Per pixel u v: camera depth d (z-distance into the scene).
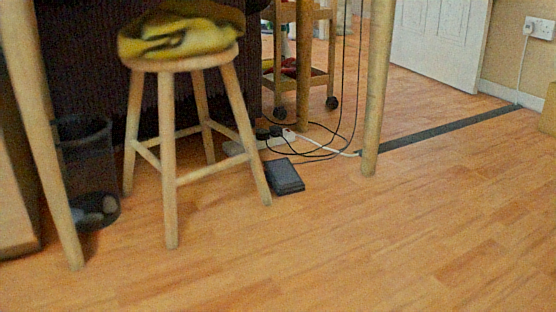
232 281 0.889
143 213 1.120
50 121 1.026
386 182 1.274
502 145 1.517
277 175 1.241
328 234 1.041
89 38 1.177
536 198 1.172
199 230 1.055
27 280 0.866
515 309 0.789
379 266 0.929
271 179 1.262
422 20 2.289
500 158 1.417
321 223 1.084
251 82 1.555
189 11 0.948
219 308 0.818
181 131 1.225
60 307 0.801
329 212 1.130
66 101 1.213
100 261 0.936
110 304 0.816
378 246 0.995
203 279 0.894
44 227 1.048
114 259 0.945
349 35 3.519
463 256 0.949
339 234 1.041
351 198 1.193
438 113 1.823
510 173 1.316
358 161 1.402
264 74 1.843
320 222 1.088
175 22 0.886
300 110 1.577
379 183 1.269
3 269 0.894
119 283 0.873
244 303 0.831
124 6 1.194
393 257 0.956
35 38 1.014
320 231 1.053
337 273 0.911
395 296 0.842
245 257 0.962
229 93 1.022
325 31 3.286
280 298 0.844
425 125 1.693
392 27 1.107
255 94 1.586
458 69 2.110
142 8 1.221
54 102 1.193
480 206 1.142
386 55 1.137
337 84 2.202
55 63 1.153
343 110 1.845
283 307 0.821
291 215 1.118
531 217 1.084
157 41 0.855
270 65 1.929
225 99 1.493
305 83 1.532
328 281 0.889
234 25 1.046
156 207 1.148
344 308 0.816
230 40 0.913
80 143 0.920
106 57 1.223
